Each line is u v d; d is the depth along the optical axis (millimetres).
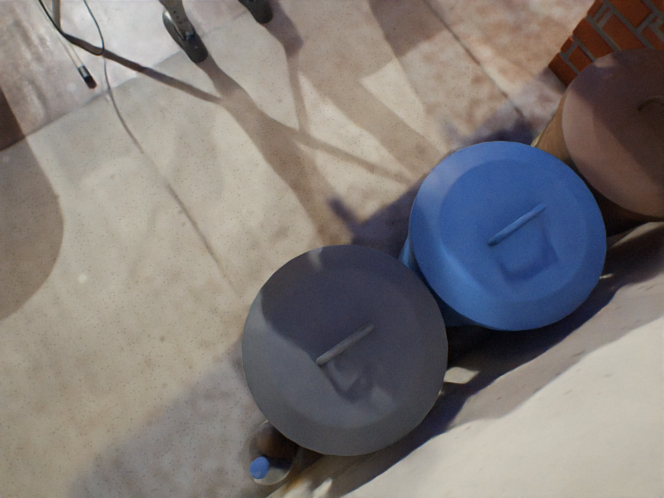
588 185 735
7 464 1057
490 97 1268
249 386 659
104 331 1125
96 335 1123
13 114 1257
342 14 1328
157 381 1098
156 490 1045
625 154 720
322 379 643
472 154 732
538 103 1263
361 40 1309
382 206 1197
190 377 1100
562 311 680
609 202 729
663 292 594
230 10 1332
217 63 1292
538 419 479
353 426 631
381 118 1253
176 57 1297
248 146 1235
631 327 552
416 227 710
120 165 1223
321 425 632
